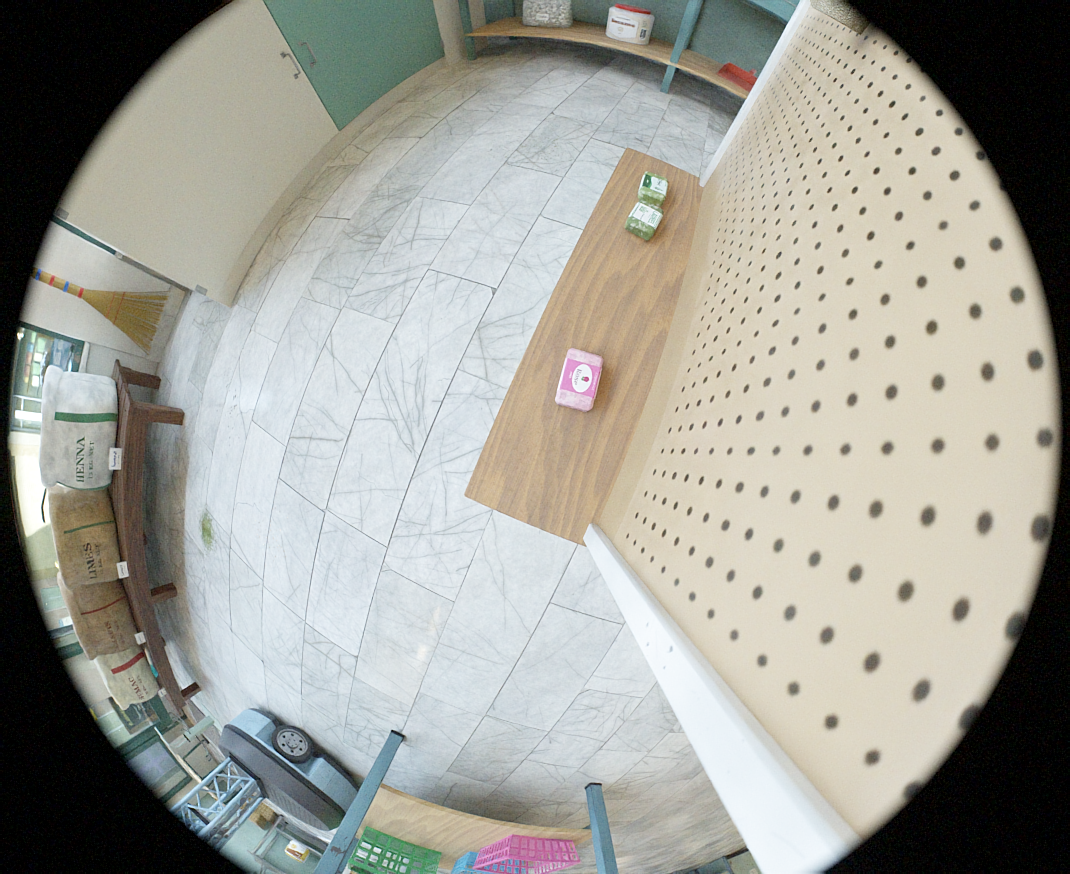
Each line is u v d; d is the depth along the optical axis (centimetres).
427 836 28.8
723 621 12.0
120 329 31.7
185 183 20.8
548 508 44.4
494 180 62.0
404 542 56.1
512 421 45.3
